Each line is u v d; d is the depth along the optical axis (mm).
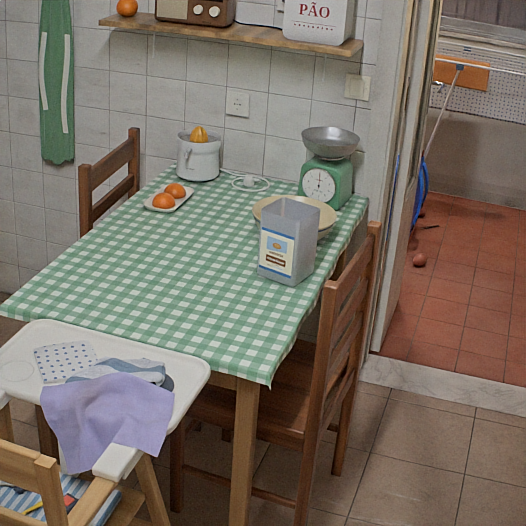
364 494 2537
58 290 2070
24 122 3079
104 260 2230
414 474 2632
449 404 2986
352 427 2839
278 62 2659
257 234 2434
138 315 1991
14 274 3428
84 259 2227
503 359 3276
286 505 2231
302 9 2388
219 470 2600
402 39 2494
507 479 2621
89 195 2479
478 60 4061
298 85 2672
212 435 2755
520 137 4530
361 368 3167
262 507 2461
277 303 2086
